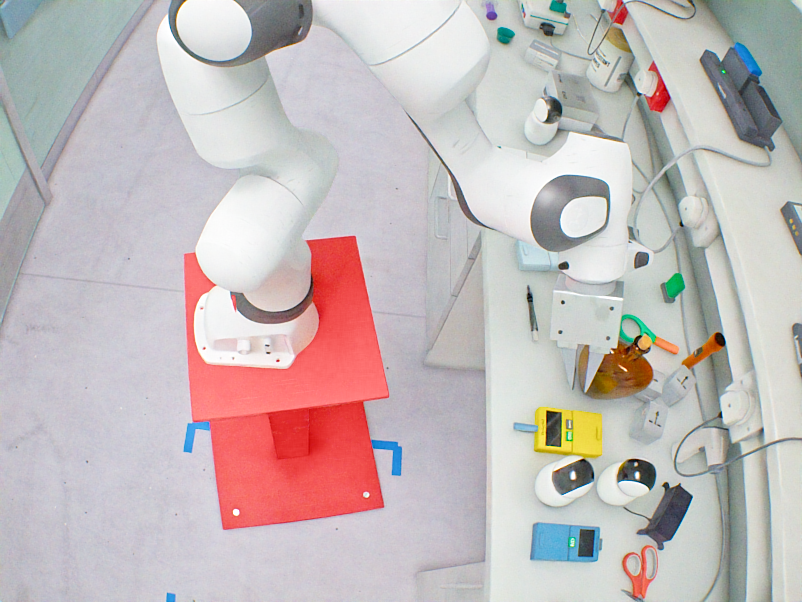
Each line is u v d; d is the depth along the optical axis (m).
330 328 1.023
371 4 0.409
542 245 0.601
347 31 0.440
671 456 0.979
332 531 1.684
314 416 1.842
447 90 0.471
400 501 1.757
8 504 1.521
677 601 0.839
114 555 1.530
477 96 1.373
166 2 2.883
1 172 1.662
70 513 1.564
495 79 1.420
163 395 1.813
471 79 0.472
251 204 0.655
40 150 2.035
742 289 0.658
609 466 0.907
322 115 2.510
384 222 2.262
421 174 2.410
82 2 2.006
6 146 1.657
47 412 1.710
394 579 1.634
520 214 0.597
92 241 2.051
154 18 2.791
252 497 1.688
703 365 1.085
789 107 0.848
